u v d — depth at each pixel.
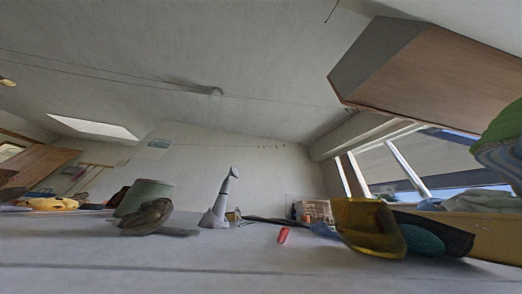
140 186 0.254
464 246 0.179
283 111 1.583
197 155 1.720
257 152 1.976
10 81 0.484
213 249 0.118
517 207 0.405
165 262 0.084
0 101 1.967
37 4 0.876
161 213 0.152
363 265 0.118
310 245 0.173
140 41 1.024
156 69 1.232
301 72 1.126
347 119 1.544
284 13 0.802
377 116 1.248
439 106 0.575
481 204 0.421
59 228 0.133
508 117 0.235
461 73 0.446
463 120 0.635
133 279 0.065
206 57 1.087
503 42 0.295
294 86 1.257
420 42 0.381
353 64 0.597
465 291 0.090
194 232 0.152
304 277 0.086
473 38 0.361
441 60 0.417
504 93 0.495
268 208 1.491
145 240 0.123
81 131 2.661
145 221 0.136
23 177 2.281
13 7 0.903
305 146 2.301
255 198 1.530
